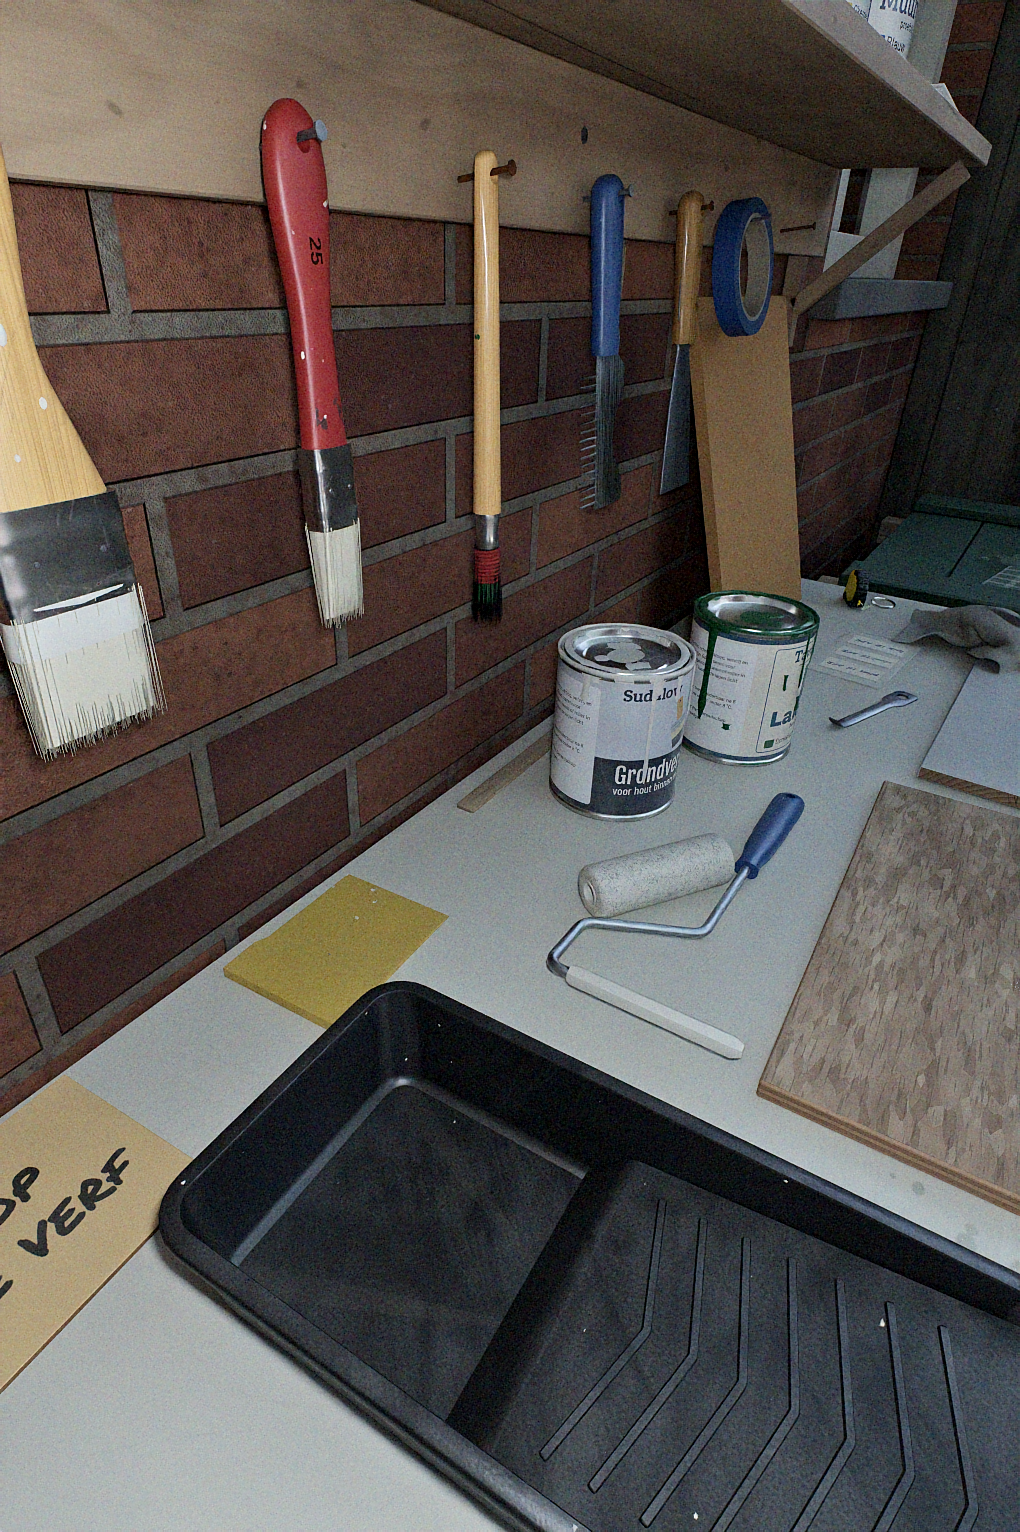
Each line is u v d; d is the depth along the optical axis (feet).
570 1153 1.250
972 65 4.826
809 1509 0.822
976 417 5.618
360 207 1.273
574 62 1.594
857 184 5.340
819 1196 1.049
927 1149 1.264
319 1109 1.226
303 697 1.611
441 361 1.652
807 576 4.913
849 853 1.974
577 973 1.509
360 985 1.546
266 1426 0.971
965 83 4.873
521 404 1.927
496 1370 0.983
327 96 1.167
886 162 2.806
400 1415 0.831
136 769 1.336
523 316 1.833
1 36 0.836
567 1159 1.254
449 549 1.863
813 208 2.918
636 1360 0.954
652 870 1.722
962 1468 0.843
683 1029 1.417
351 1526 0.897
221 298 1.212
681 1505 0.834
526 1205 1.199
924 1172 1.271
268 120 1.042
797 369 3.570
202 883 1.534
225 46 1.027
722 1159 1.108
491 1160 1.258
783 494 3.204
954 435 5.728
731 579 2.827
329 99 1.171
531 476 2.056
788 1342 0.958
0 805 1.163
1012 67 4.835
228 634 1.410
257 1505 0.910
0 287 0.828
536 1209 1.195
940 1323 0.966
